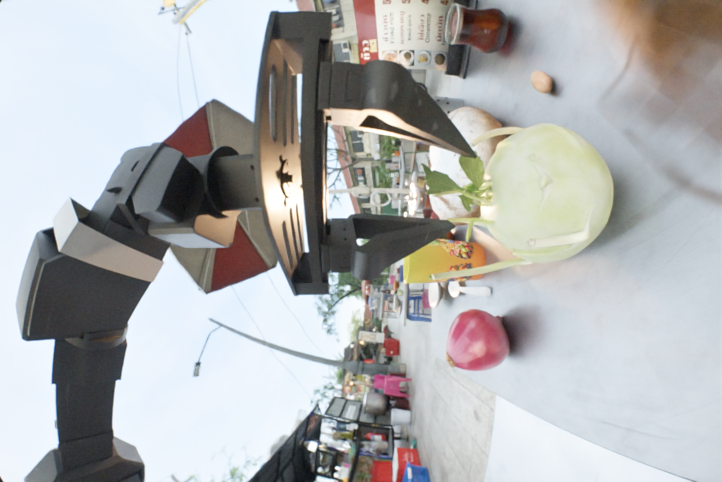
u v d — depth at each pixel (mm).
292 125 78
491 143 142
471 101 210
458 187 96
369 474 1064
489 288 192
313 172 63
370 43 200
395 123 60
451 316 314
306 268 106
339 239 88
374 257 80
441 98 249
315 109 51
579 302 64
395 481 901
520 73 93
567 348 64
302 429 1531
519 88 103
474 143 86
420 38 180
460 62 199
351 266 90
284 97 59
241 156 59
